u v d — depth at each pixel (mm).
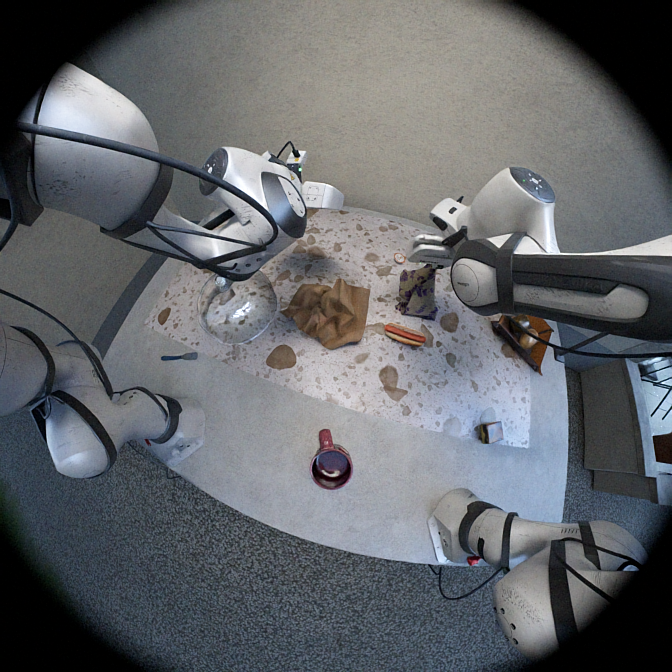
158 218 164
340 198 376
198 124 635
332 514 413
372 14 225
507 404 510
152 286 726
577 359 1116
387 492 434
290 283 696
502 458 444
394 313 643
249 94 505
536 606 77
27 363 103
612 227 395
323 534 389
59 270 606
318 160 763
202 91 484
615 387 830
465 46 232
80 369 194
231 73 422
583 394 1122
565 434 444
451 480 435
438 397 532
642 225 309
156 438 356
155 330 630
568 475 884
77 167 58
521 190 148
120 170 82
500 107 332
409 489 434
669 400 943
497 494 401
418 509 409
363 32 273
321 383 556
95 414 188
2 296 365
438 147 548
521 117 325
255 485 442
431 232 826
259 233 245
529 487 393
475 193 644
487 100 333
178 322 642
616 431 728
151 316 657
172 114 575
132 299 1178
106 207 96
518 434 467
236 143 734
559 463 407
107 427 199
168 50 313
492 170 527
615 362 873
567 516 750
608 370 924
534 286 135
